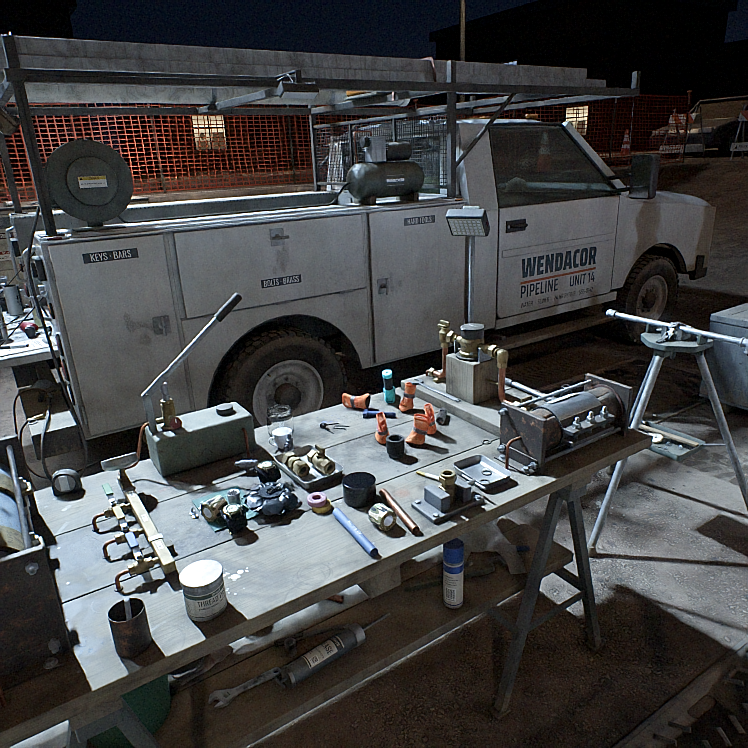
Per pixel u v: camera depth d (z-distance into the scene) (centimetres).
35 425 293.7
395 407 220.7
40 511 163.5
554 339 578.3
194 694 167.2
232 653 180.5
